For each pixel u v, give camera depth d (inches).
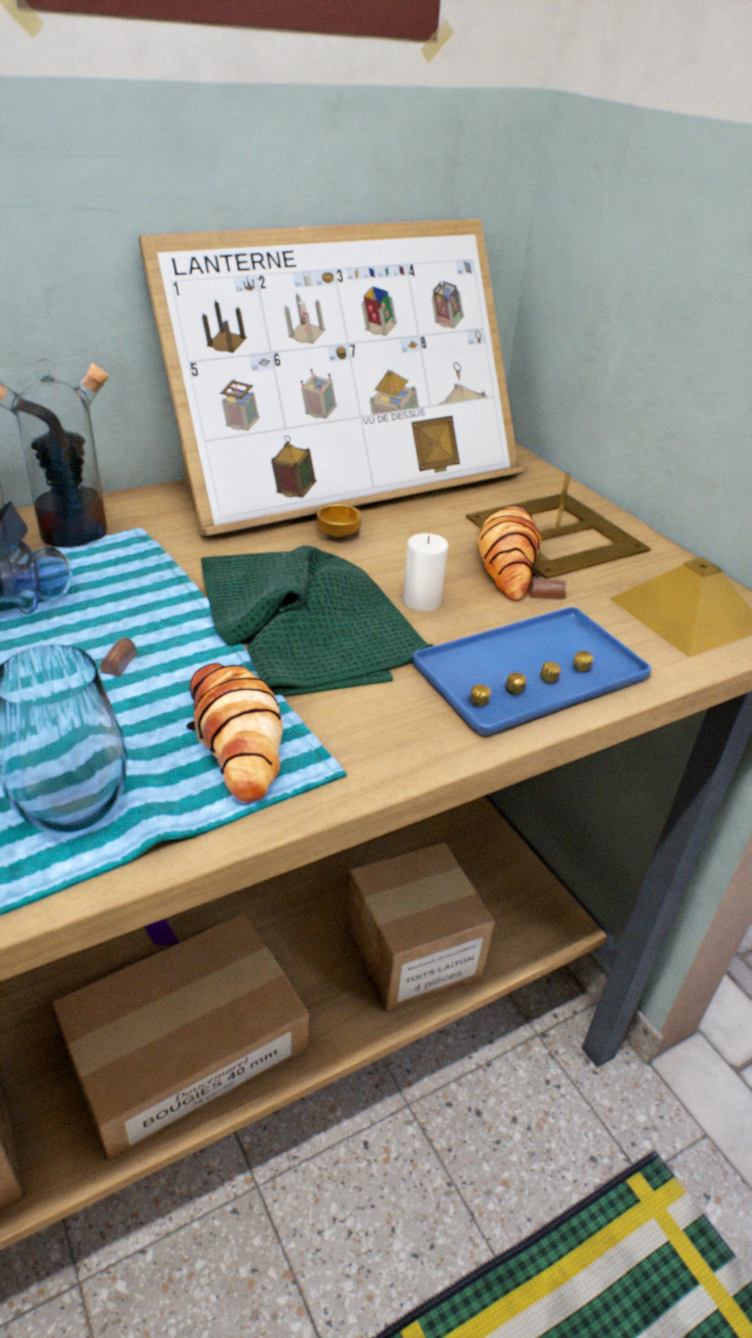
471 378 44.91
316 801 27.02
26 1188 38.98
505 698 31.37
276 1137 51.14
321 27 36.54
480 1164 50.53
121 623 33.83
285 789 27.15
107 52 33.48
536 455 49.56
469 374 44.84
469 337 44.64
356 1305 44.64
